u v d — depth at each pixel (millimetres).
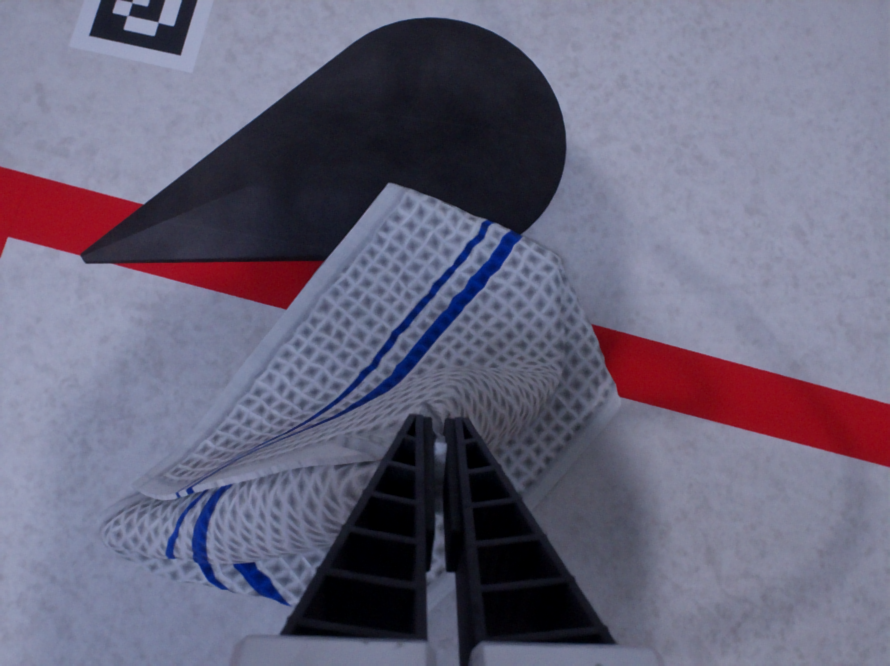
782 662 350
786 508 365
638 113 399
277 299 356
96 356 341
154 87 370
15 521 323
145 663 318
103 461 332
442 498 130
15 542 321
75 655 315
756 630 351
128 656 318
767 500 365
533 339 352
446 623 336
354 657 81
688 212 391
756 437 371
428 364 347
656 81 404
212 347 348
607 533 352
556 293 349
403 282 356
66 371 338
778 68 415
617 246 382
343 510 172
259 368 346
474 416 190
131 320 346
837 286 393
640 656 85
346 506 168
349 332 354
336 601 98
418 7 396
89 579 322
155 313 348
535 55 399
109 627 319
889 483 374
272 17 385
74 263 348
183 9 380
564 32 404
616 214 386
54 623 317
